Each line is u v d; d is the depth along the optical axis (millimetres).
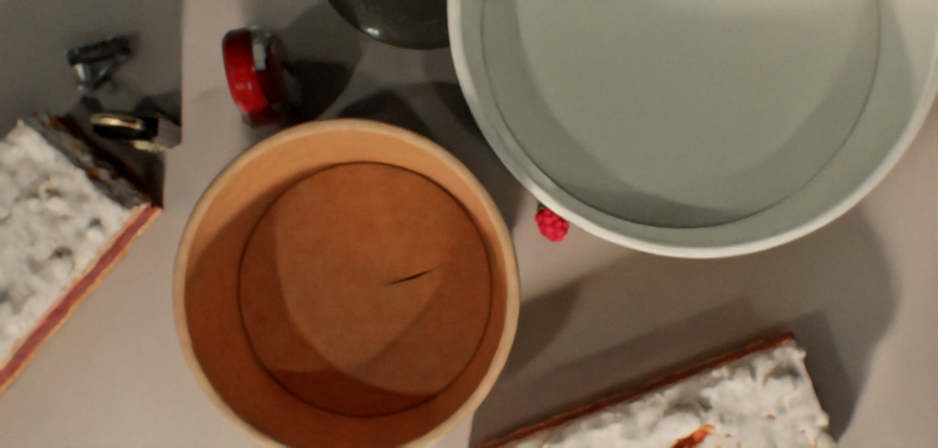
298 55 559
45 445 556
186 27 560
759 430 511
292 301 548
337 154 529
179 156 559
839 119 547
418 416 523
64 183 520
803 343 553
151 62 560
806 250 554
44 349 557
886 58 540
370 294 547
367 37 559
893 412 551
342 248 548
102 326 557
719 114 547
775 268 554
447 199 548
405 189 548
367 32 558
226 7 560
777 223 511
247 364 532
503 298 500
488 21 548
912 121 497
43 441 556
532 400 554
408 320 547
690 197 546
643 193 546
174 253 558
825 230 554
